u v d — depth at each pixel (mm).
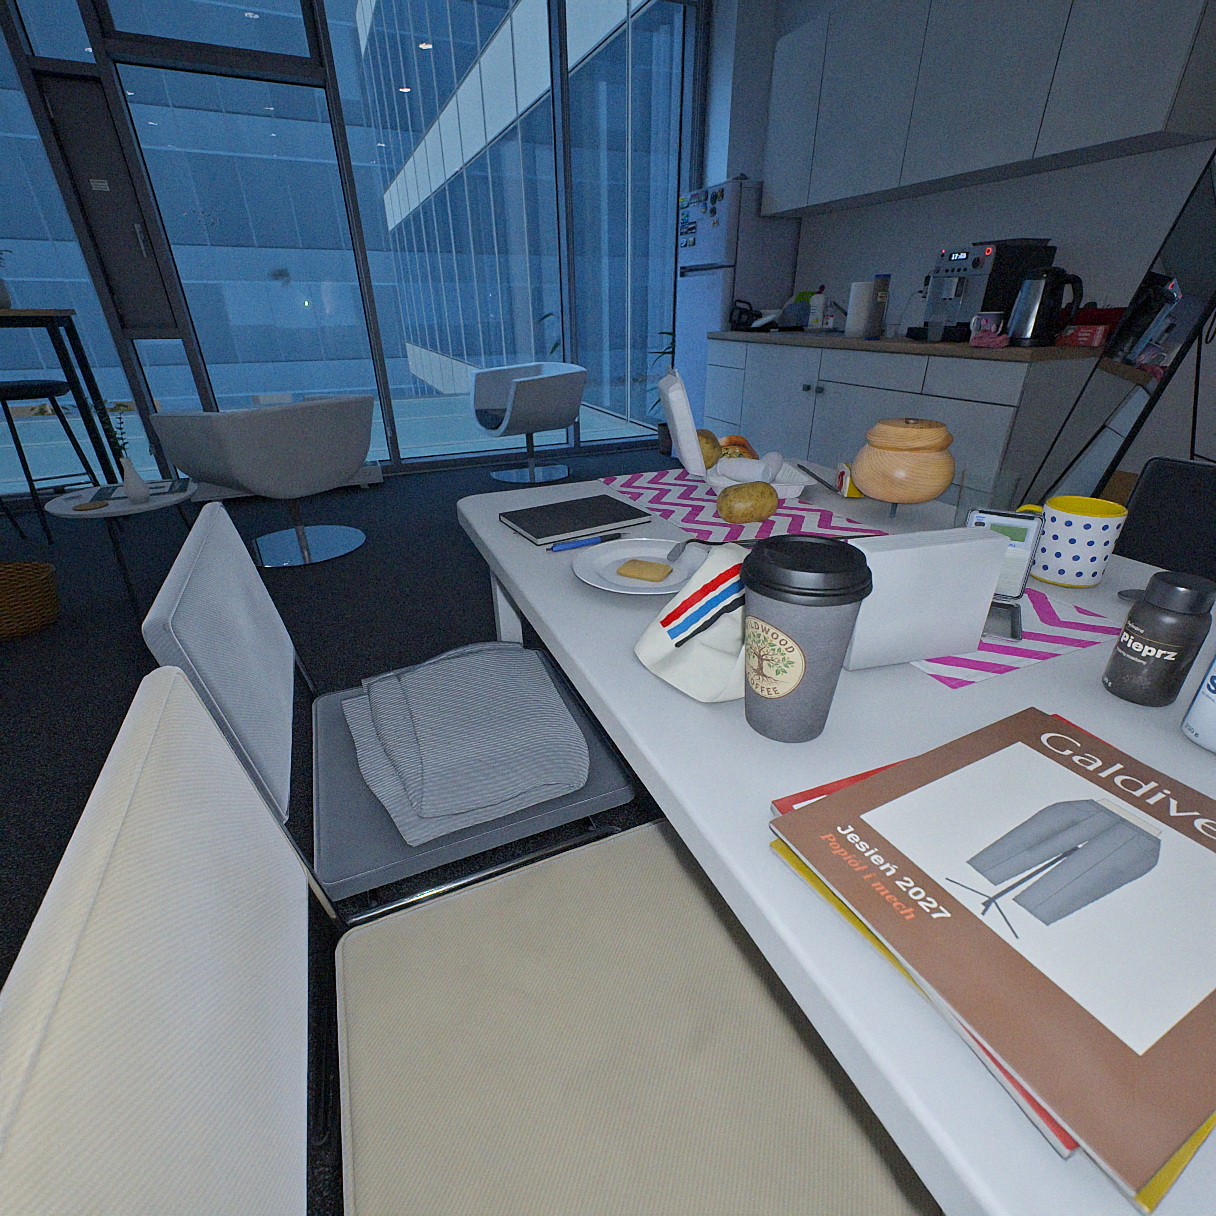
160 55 3094
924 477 926
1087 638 656
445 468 4446
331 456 2758
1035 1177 257
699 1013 593
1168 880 363
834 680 483
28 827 1419
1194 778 466
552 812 832
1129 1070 274
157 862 350
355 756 931
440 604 2447
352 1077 552
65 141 3130
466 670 1067
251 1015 389
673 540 941
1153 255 2202
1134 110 1937
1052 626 680
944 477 935
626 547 869
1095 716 535
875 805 416
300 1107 420
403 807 800
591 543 923
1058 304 2117
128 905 314
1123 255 2280
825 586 430
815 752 494
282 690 826
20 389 2846
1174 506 1064
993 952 323
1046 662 615
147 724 416
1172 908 346
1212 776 468
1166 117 1877
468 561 2856
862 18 2721
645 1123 512
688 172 4324
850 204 3172
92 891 301
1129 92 1941
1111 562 845
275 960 452
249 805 514
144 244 3393
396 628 2268
